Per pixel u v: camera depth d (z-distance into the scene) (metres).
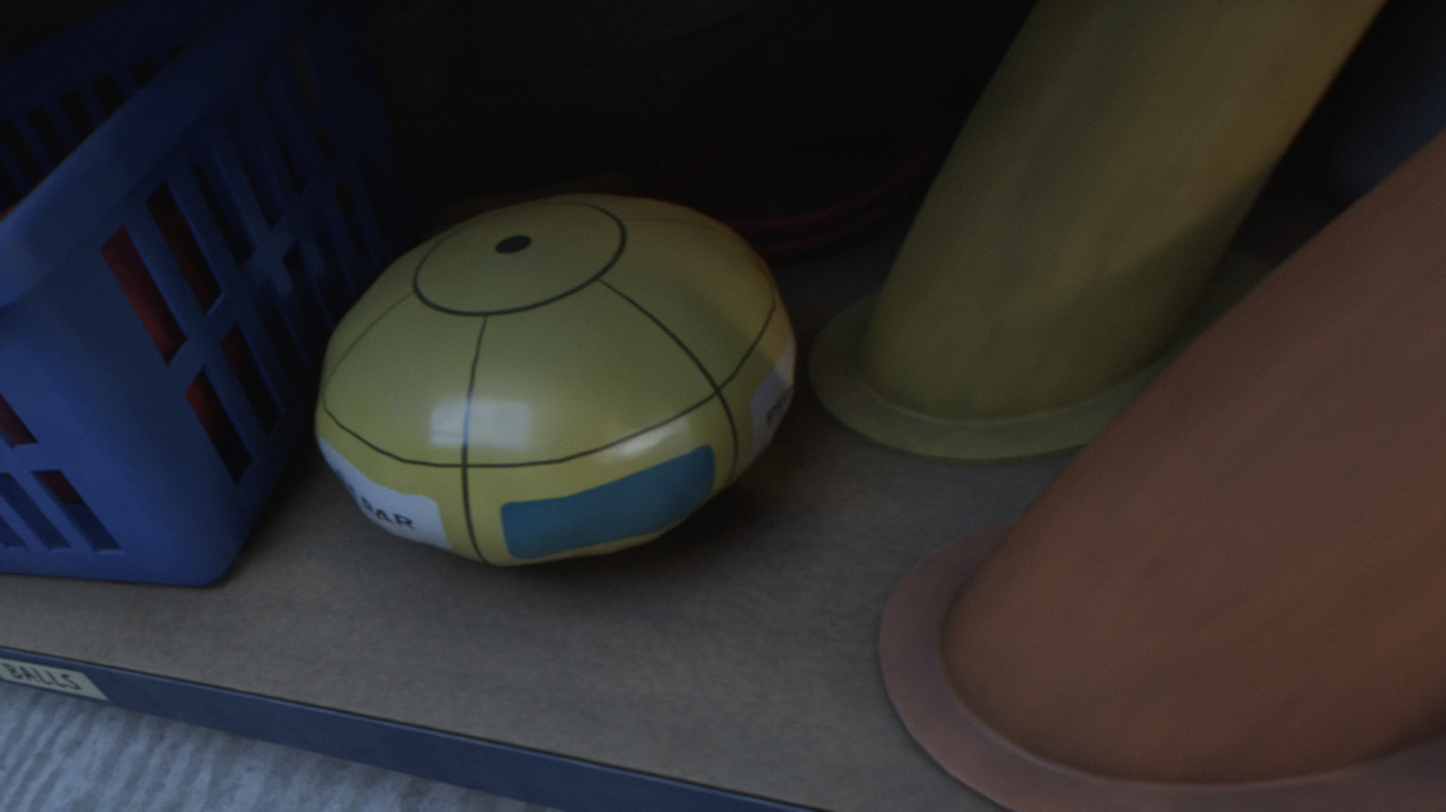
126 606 0.438
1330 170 0.277
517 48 0.449
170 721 0.523
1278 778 0.195
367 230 0.454
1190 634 0.175
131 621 0.430
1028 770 0.218
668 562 0.315
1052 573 0.193
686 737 0.276
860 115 0.380
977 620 0.224
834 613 0.273
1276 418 0.150
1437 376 0.137
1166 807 0.201
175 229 0.365
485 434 0.265
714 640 0.289
